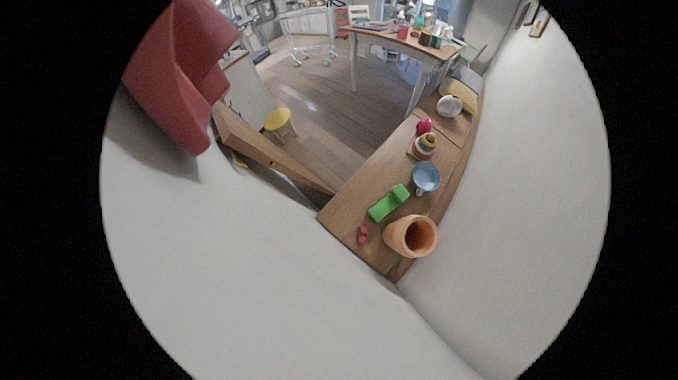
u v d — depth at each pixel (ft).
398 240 1.085
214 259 0.167
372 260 1.682
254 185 0.814
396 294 1.062
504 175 0.959
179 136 0.175
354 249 1.733
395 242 1.103
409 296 1.121
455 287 0.729
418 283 1.194
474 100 2.399
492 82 2.578
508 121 1.199
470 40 3.682
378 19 5.955
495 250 0.621
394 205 1.728
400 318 0.539
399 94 4.791
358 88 4.866
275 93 4.937
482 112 2.617
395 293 1.080
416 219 1.067
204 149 0.267
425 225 1.134
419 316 0.720
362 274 1.028
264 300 0.192
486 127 1.991
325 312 0.298
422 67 2.426
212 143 0.563
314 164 3.758
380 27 2.356
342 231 1.812
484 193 1.191
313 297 0.336
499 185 0.981
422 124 2.065
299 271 0.427
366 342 0.238
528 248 0.348
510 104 1.225
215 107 0.727
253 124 3.524
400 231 1.101
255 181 0.903
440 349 0.279
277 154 1.440
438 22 3.021
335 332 0.231
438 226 1.799
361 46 6.652
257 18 6.704
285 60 6.220
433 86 5.175
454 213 1.609
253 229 0.412
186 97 0.182
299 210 1.484
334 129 4.150
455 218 1.504
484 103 2.731
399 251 1.079
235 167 0.708
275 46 7.782
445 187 2.027
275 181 1.701
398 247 1.078
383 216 1.683
